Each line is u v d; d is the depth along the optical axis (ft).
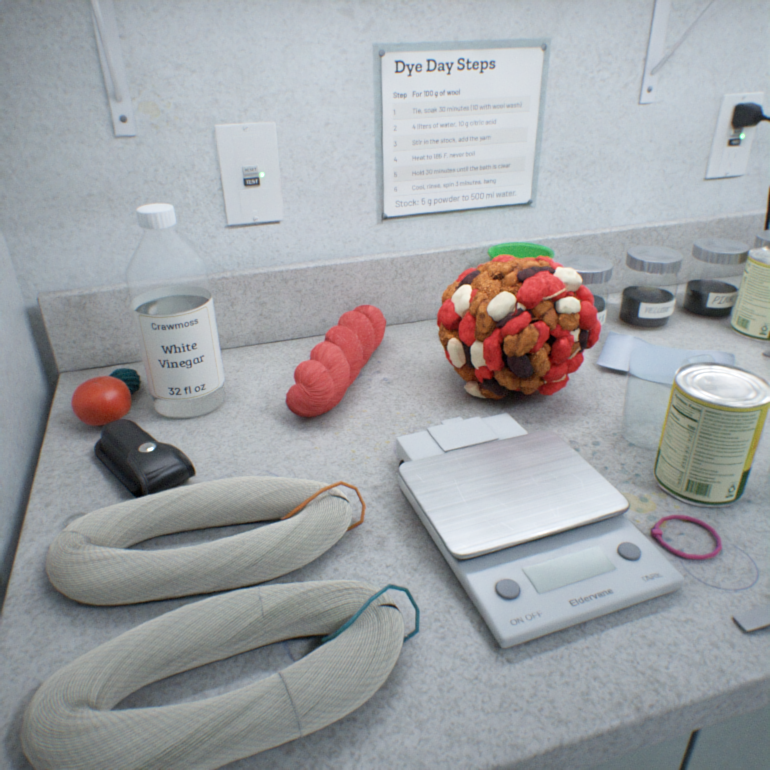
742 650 1.461
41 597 1.628
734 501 1.883
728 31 2.928
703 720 1.411
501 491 1.801
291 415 2.345
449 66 2.622
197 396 2.297
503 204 2.971
